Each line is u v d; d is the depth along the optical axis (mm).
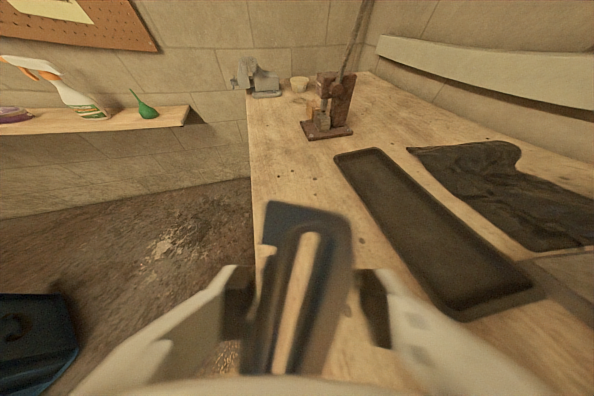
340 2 872
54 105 909
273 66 980
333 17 902
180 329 56
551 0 453
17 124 801
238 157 1376
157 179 1335
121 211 1309
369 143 492
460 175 389
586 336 234
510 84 474
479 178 391
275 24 860
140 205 1342
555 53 439
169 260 1064
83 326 903
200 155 1275
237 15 808
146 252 1101
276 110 642
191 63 885
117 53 817
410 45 701
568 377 213
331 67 1067
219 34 836
